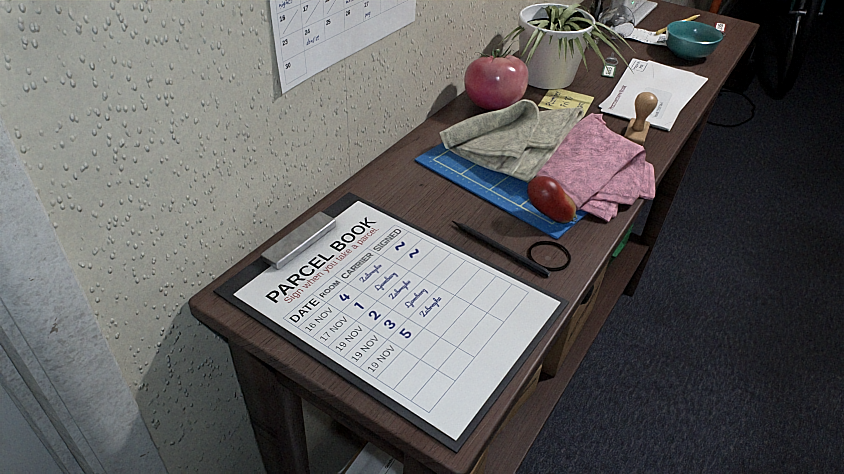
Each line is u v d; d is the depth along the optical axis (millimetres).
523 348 633
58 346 543
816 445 1468
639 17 1284
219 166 638
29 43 435
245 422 886
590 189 789
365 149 863
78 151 499
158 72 532
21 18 424
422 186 838
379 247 738
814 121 2605
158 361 679
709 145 2436
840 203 2183
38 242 485
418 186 838
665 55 1172
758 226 2071
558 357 1296
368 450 1061
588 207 797
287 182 744
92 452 650
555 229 776
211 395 789
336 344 628
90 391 594
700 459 1430
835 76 2926
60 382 566
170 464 774
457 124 881
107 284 578
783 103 2712
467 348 630
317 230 739
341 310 662
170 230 617
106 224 550
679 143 942
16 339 521
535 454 1424
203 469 842
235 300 669
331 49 711
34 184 479
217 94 597
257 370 725
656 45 1204
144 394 682
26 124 456
